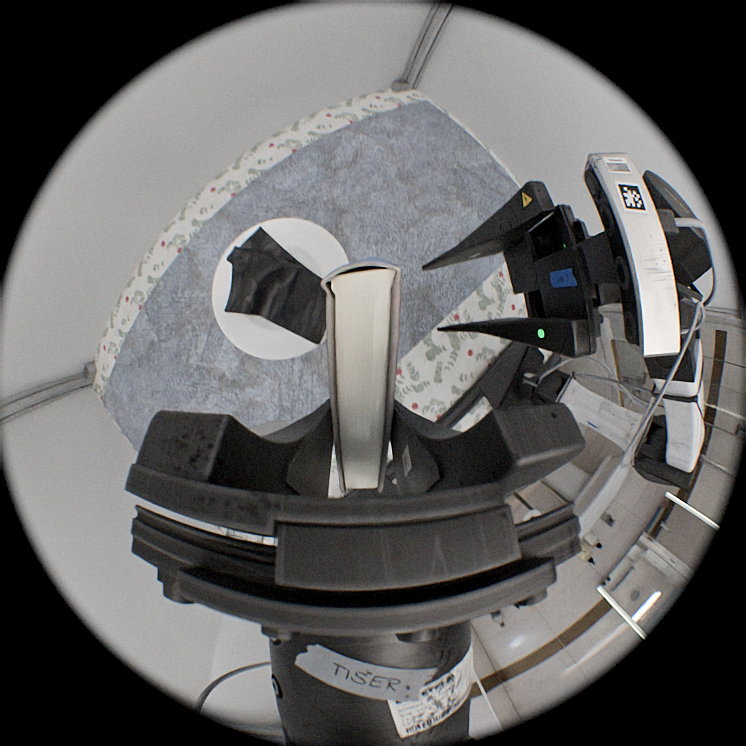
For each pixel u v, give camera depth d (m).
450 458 0.050
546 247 0.114
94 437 0.296
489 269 0.468
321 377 0.463
